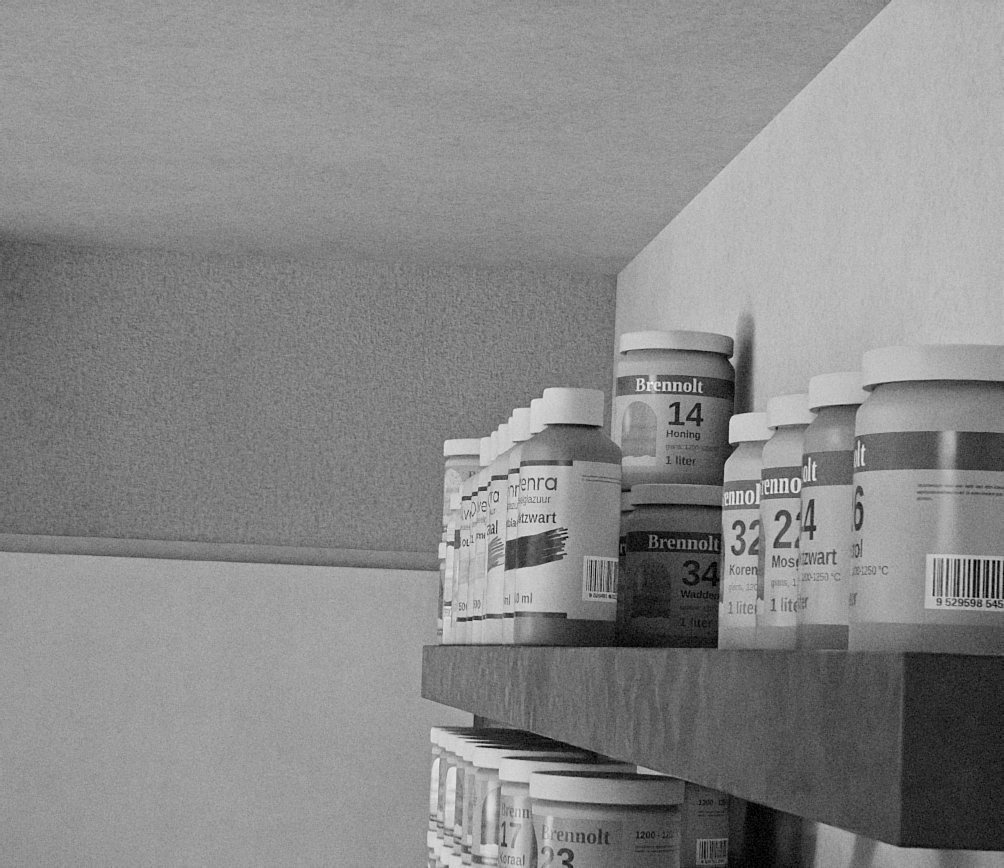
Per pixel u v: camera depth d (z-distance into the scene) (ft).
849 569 4.272
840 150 6.617
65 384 10.497
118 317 10.533
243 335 10.574
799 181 7.112
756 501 5.053
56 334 10.507
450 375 10.638
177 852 10.341
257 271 10.595
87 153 8.517
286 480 10.552
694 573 7.200
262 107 7.669
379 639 10.466
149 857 10.330
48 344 10.502
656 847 5.229
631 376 7.650
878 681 2.321
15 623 10.342
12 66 7.257
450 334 10.649
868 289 6.236
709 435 7.604
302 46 6.866
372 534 10.569
